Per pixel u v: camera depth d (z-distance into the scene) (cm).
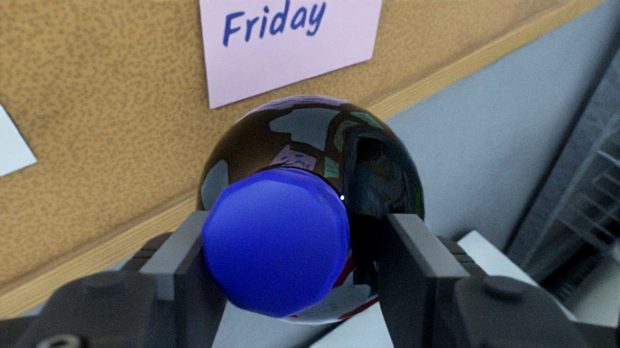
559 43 43.2
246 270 7.3
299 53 22.8
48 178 19.3
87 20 16.3
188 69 20.0
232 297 7.4
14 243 20.3
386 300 9.6
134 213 23.4
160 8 17.6
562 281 138.0
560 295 135.3
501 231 74.4
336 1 22.1
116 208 22.5
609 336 5.9
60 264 22.0
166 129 21.3
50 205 20.2
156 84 19.5
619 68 50.6
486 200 59.8
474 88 38.9
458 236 62.4
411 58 29.0
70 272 22.5
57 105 17.6
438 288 6.6
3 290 21.1
